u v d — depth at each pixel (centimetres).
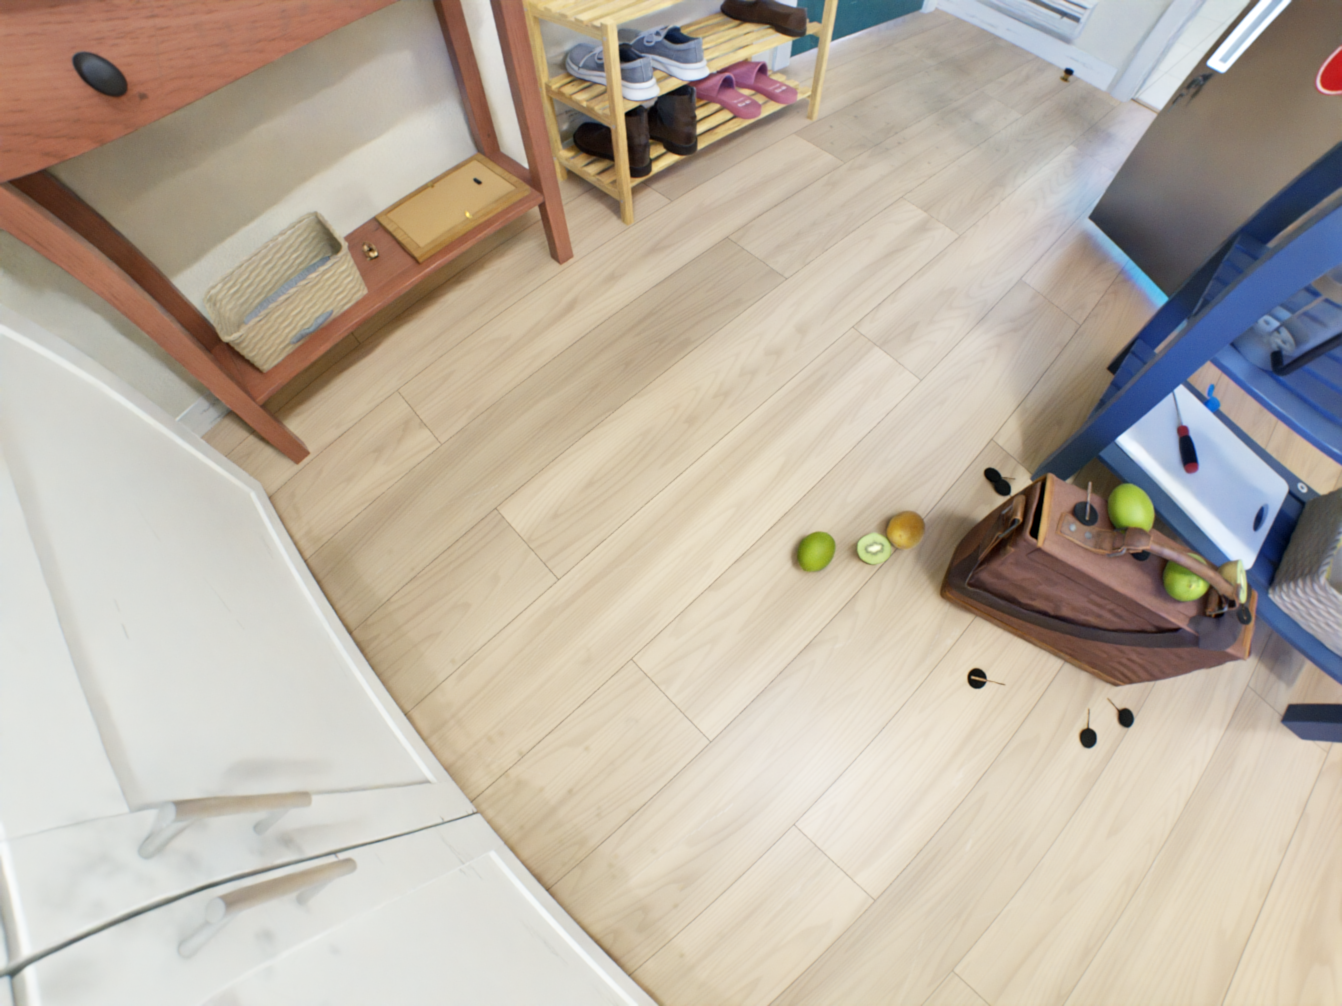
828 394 112.7
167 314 69.5
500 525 103.0
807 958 75.4
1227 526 86.1
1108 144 152.3
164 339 69.6
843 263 126.2
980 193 137.9
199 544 58.4
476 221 104.4
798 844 82.5
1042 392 113.1
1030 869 78.8
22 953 19.3
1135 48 152.1
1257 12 83.1
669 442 108.9
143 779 28.8
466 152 116.0
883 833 82.6
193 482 67.7
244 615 58.0
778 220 131.7
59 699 26.8
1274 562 84.9
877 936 76.3
